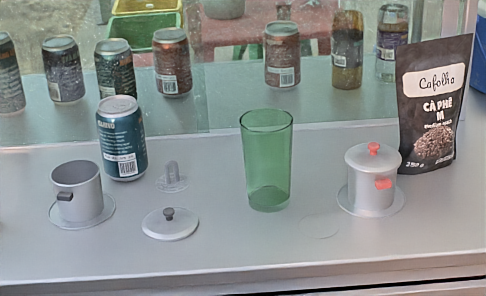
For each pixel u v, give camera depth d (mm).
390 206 965
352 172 946
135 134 1015
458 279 1111
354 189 956
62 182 992
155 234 925
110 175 1044
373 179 931
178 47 1231
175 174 1038
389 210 958
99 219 969
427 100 972
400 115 988
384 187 925
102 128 1005
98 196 968
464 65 982
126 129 1002
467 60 985
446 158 1033
